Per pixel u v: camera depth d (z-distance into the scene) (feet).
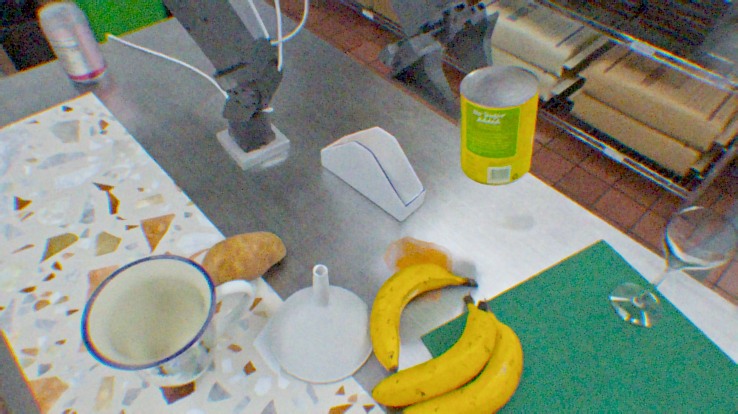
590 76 5.904
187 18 1.869
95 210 2.156
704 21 4.882
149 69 2.846
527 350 1.779
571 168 6.613
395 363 1.618
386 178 2.054
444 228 2.149
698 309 1.923
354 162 2.153
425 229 2.142
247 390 1.669
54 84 2.730
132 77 2.792
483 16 1.732
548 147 6.867
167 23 3.173
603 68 5.793
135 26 7.876
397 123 2.596
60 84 2.732
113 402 1.633
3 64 5.930
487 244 2.099
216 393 1.660
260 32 3.135
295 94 2.732
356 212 2.194
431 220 2.176
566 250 2.089
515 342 1.696
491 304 1.897
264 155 2.360
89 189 2.234
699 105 5.379
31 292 1.889
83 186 2.245
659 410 1.655
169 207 2.178
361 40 8.514
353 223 2.153
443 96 1.614
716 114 5.285
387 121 2.604
